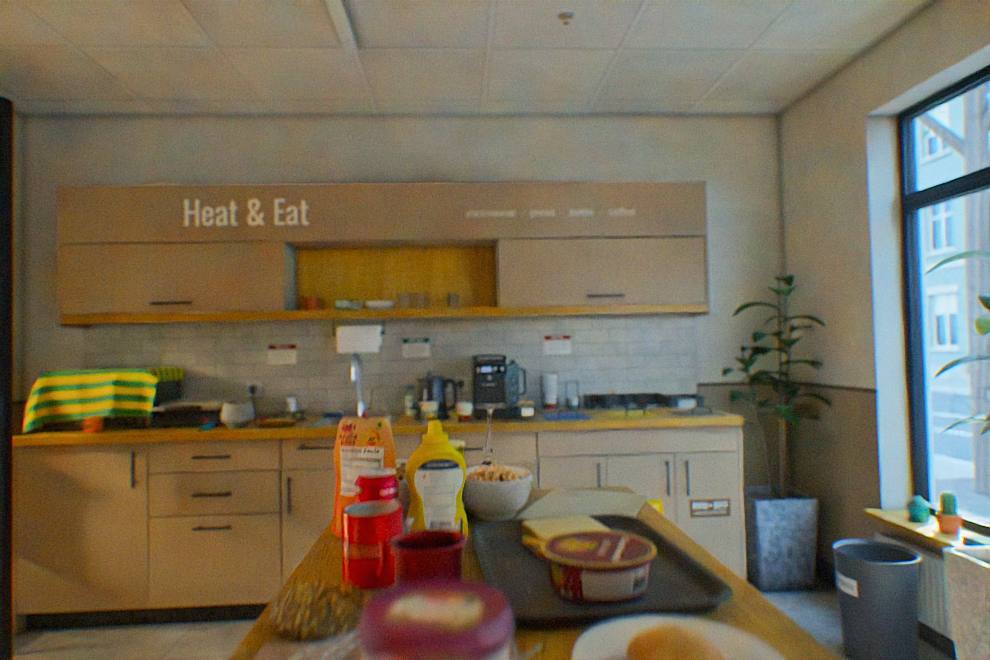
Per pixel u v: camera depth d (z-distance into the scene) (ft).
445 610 1.522
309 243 11.228
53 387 10.060
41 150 11.538
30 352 11.414
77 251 10.715
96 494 9.566
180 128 11.691
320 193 10.976
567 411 10.228
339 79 10.334
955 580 6.196
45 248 11.487
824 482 11.031
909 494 9.558
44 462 9.539
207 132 11.716
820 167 10.959
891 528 9.332
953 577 6.219
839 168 10.418
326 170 11.817
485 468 3.819
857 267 10.002
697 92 11.192
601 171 12.111
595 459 10.009
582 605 2.431
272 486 9.716
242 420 9.803
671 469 10.072
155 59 9.496
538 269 11.148
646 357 11.998
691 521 10.063
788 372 11.277
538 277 11.143
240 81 10.305
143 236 10.784
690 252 11.311
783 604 10.008
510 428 9.871
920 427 9.463
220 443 9.693
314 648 2.120
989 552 6.328
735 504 10.112
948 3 8.062
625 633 2.112
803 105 11.453
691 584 2.615
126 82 10.271
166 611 9.789
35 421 9.806
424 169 11.921
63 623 9.698
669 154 12.197
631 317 12.053
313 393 11.627
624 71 10.269
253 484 9.701
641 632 1.949
